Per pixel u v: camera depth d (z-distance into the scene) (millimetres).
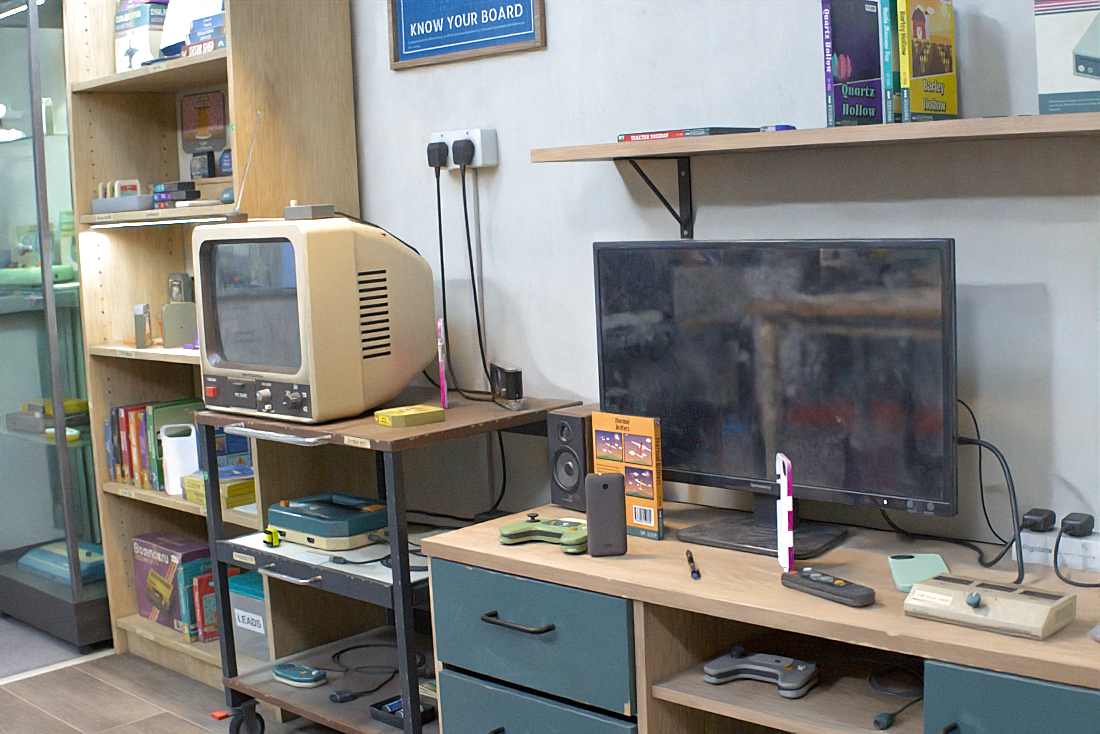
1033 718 1486
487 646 2108
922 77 1846
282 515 2570
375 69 2829
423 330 2571
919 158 2013
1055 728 1468
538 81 2519
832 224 2131
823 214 2140
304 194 2777
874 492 1930
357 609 2926
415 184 2784
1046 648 1510
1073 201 1856
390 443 2179
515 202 2596
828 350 1959
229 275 2485
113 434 3197
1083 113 1625
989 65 1916
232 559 2548
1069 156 1851
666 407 2177
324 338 2336
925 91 1853
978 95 1934
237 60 2640
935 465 1861
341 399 2369
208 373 2547
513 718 2087
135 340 3152
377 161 2857
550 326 2572
